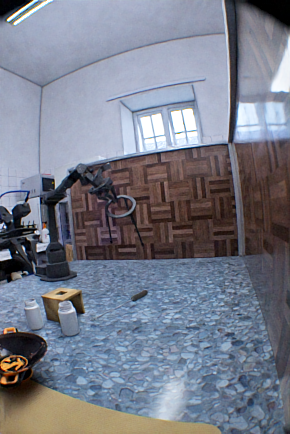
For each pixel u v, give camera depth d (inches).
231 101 25.72
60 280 42.48
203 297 28.21
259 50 8.72
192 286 33.22
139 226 57.18
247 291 27.48
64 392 12.08
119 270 48.49
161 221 55.02
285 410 7.23
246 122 21.08
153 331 20.95
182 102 119.66
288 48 5.24
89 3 61.32
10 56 86.56
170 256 55.08
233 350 15.40
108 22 78.33
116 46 101.43
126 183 57.26
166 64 100.88
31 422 8.49
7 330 16.55
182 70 98.43
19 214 22.31
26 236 24.46
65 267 44.95
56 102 128.72
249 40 9.57
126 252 59.19
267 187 16.79
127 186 57.24
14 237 23.13
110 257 61.05
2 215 24.08
